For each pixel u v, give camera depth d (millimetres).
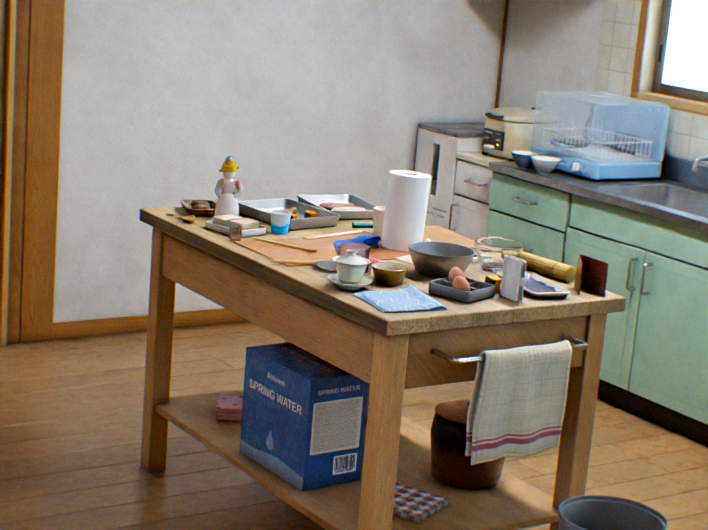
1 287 5891
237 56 6282
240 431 4515
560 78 6740
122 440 5013
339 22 6525
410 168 6928
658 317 5537
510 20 7006
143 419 4750
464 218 6610
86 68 5916
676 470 5160
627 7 6350
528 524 4011
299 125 6534
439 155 6737
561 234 5960
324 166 6657
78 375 5664
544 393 3762
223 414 4594
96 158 6031
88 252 6109
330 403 4068
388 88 6753
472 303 3756
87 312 6170
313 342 3887
